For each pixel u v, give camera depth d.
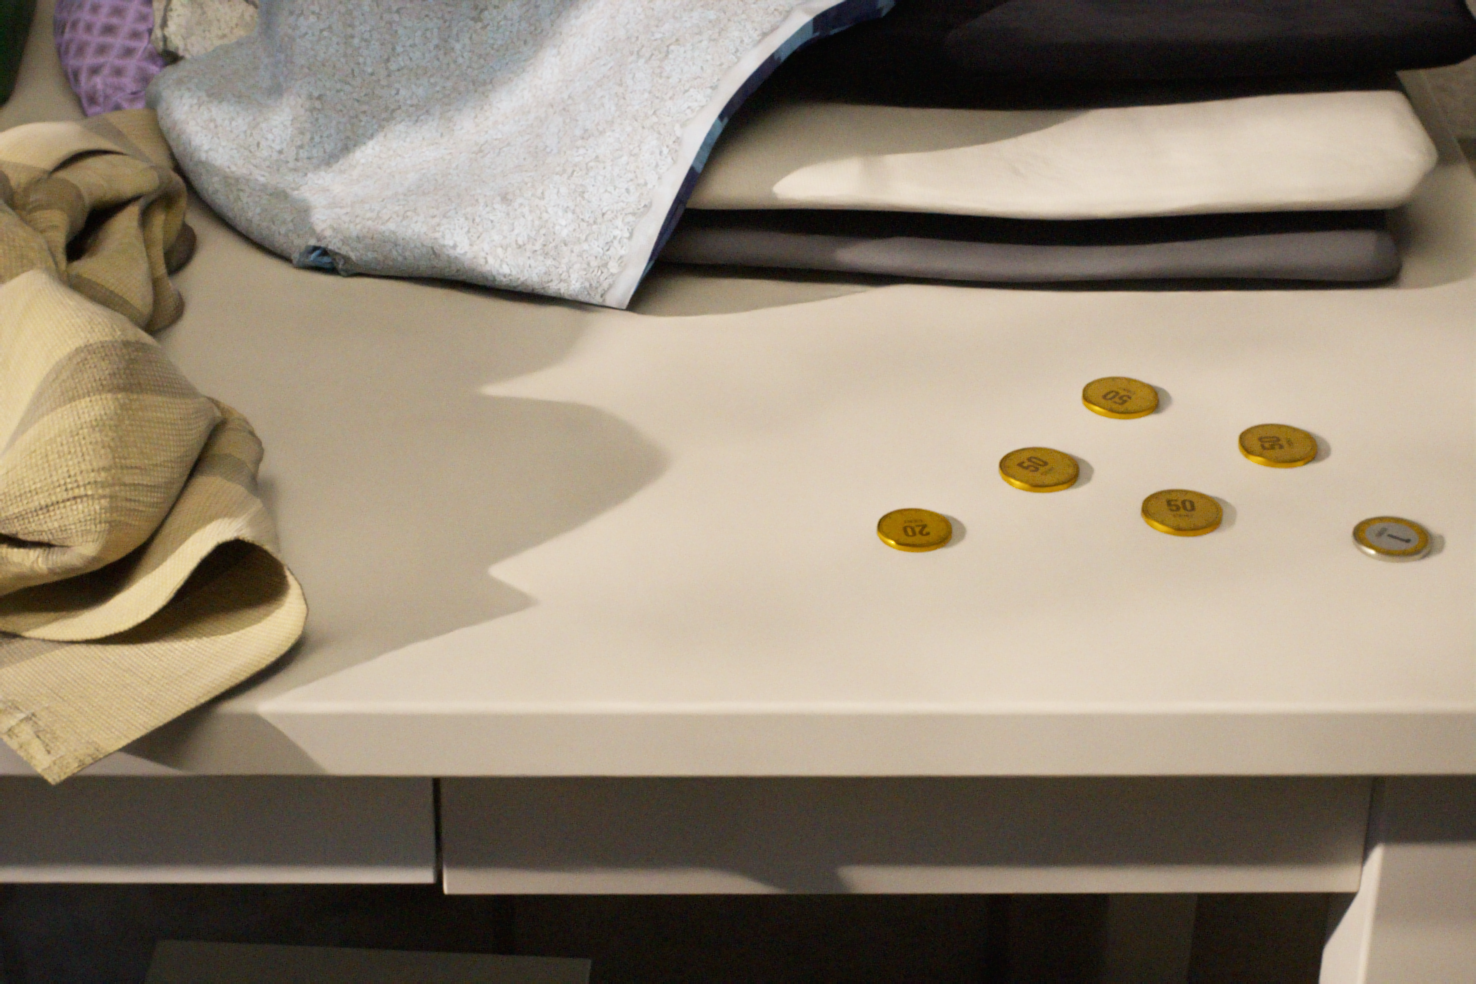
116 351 0.925
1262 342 1.089
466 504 0.993
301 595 0.913
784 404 1.048
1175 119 1.145
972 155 1.123
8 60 1.226
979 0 1.165
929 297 1.113
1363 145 1.115
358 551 0.970
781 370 1.067
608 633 0.935
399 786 0.973
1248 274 1.112
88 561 0.914
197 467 0.953
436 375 1.061
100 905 1.683
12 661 0.916
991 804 0.981
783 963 1.712
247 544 0.958
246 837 0.982
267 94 1.167
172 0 1.198
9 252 0.994
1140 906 1.583
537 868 0.990
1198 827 0.987
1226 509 0.998
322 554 0.968
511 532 0.980
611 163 1.091
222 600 0.941
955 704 0.908
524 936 1.699
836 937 1.704
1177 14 1.155
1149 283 1.124
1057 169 1.116
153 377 0.928
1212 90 1.166
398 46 1.162
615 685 0.912
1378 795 0.976
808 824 0.983
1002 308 1.107
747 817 0.982
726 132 1.113
